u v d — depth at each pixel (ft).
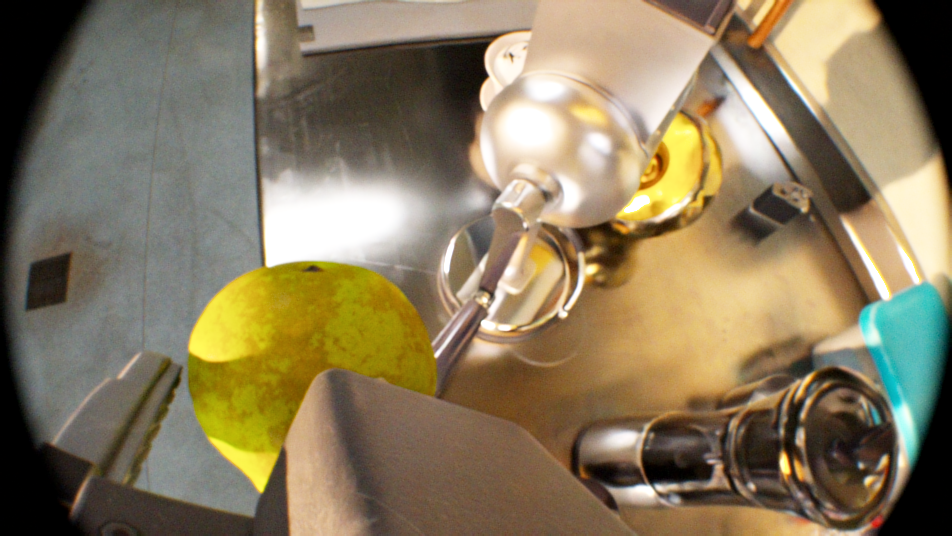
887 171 1.305
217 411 0.263
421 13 1.661
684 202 1.051
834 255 1.432
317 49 1.516
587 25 0.538
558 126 0.598
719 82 1.758
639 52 0.527
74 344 3.696
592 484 0.693
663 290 1.280
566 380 1.128
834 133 1.433
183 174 4.644
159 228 4.330
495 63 1.311
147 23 5.685
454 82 1.547
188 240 4.316
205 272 4.194
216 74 5.347
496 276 0.884
